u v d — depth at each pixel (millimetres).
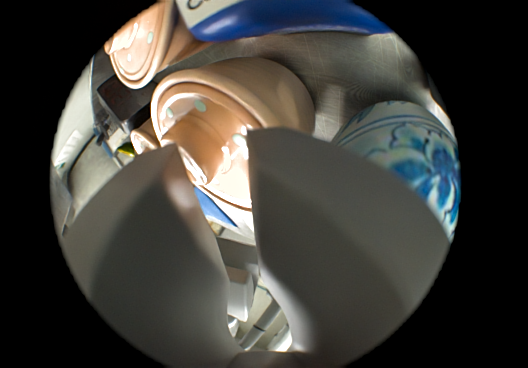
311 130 88
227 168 99
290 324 51
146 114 170
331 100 102
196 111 72
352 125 60
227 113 64
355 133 54
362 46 52
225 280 64
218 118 69
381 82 65
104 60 75
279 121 56
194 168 91
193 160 76
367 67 63
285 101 67
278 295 54
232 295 134
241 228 484
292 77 80
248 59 73
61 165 226
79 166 544
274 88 65
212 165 83
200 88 57
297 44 78
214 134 79
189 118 78
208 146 78
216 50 106
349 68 73
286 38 77
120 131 324
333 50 68
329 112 111
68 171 458
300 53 83
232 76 57
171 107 78
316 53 77
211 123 75
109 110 134
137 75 65
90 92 123
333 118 112
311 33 65
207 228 66
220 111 65
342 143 61
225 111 64
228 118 66
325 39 64
